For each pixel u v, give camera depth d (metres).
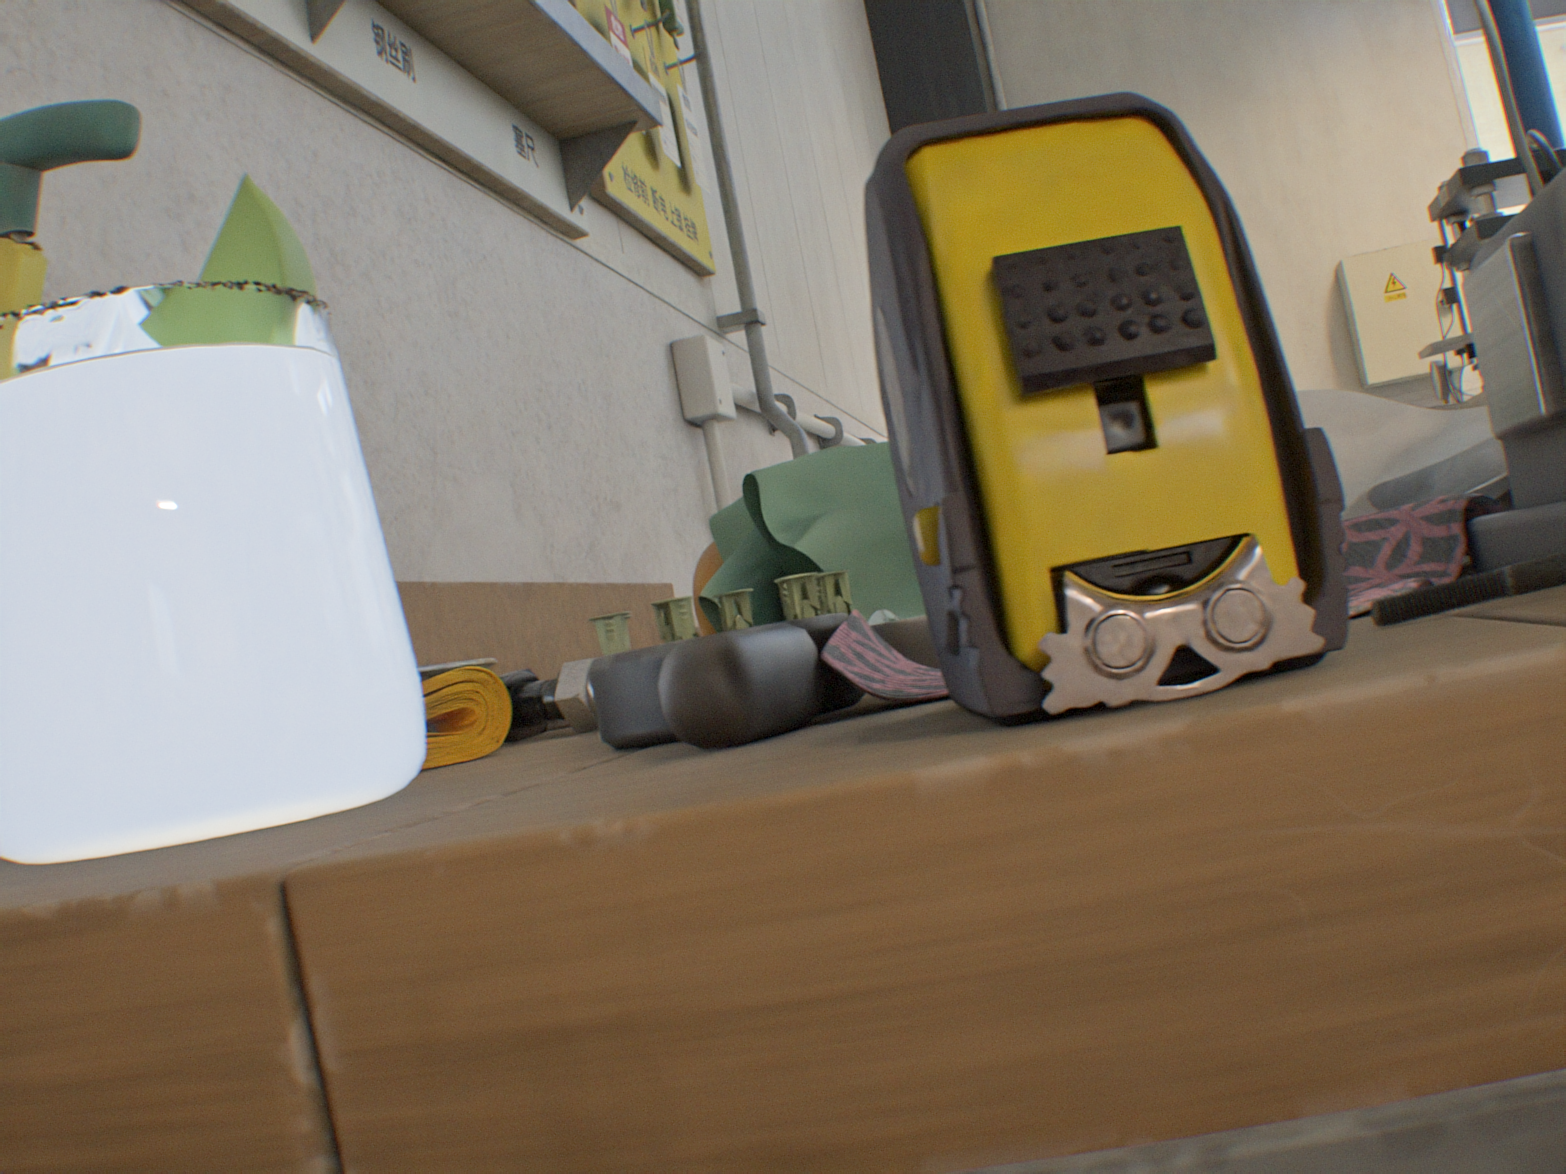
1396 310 4.926
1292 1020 0.169
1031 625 0.202
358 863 0.189
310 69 0.974
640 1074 0.182
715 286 2.085
